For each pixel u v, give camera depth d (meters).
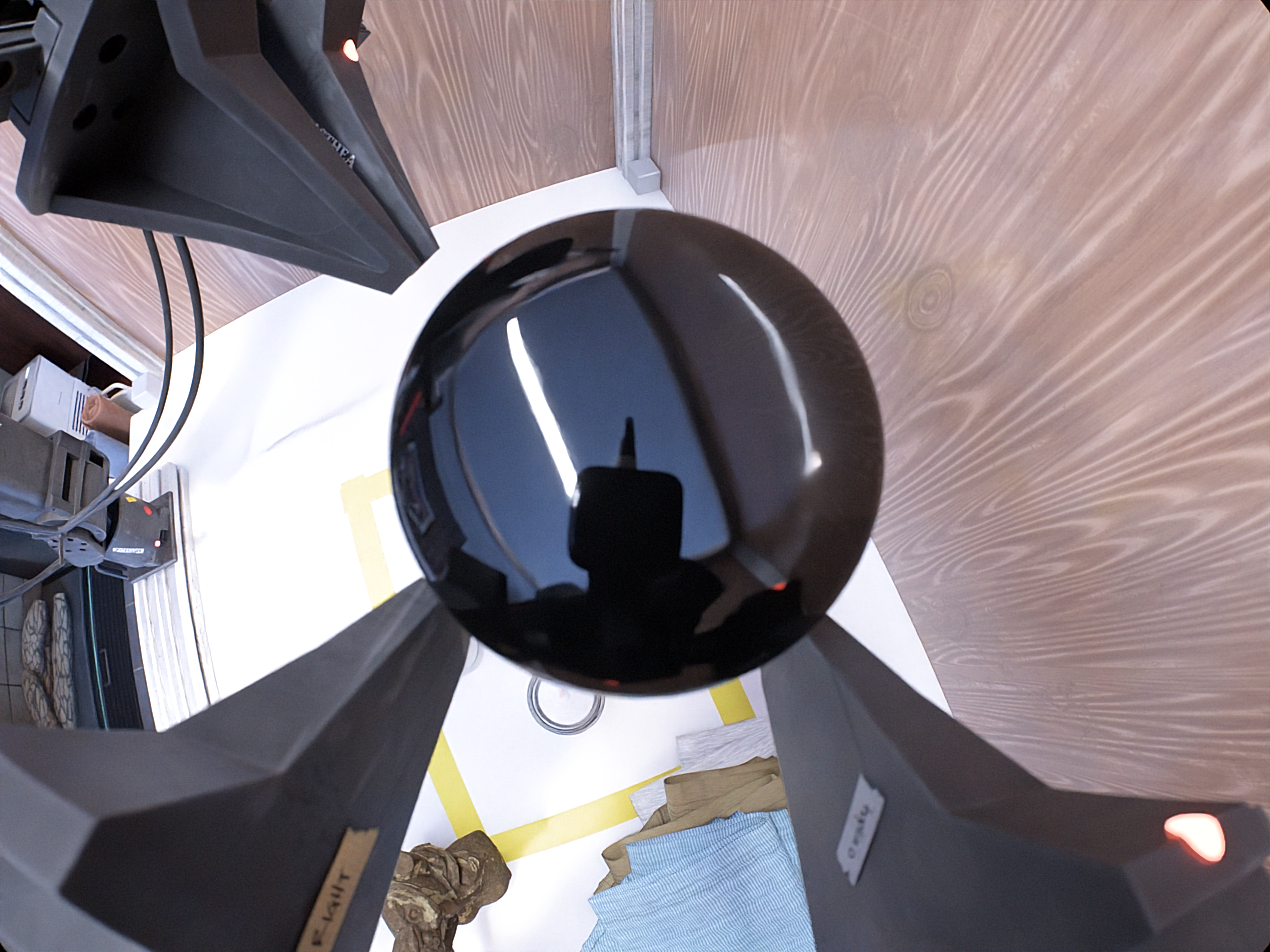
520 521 0.052
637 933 0.287
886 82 0.193
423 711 0.070
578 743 0.348
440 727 0.077
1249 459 0.102
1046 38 0.111
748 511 0.053
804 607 0.055
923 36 0.159
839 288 0.313
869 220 0.257
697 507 0.053
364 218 0.087
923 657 0.364
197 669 0.333
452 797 0.332
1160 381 0.132
